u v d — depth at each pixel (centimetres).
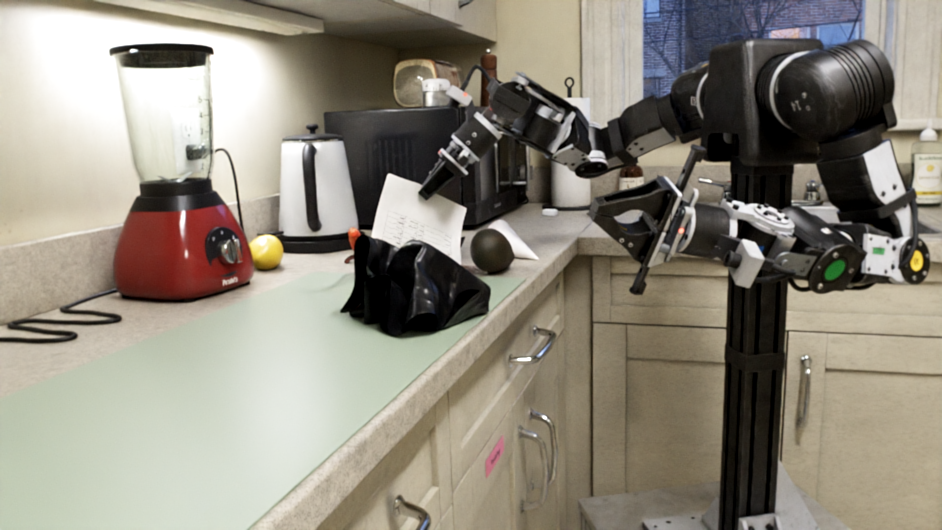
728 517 111.0
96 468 50.8
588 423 158.0
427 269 85.0
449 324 83.0
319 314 91.7
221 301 101.8
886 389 137.0
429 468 77.9
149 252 100.9
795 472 144.5
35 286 97.1
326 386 65.9
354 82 189.7
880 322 134.4
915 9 172.9
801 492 129.6
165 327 89.0
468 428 90.7
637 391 152.1
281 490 47.0
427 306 79.0
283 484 47.8
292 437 55.2
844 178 84.5
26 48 96.9
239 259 104.4
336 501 51.6
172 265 99.7
